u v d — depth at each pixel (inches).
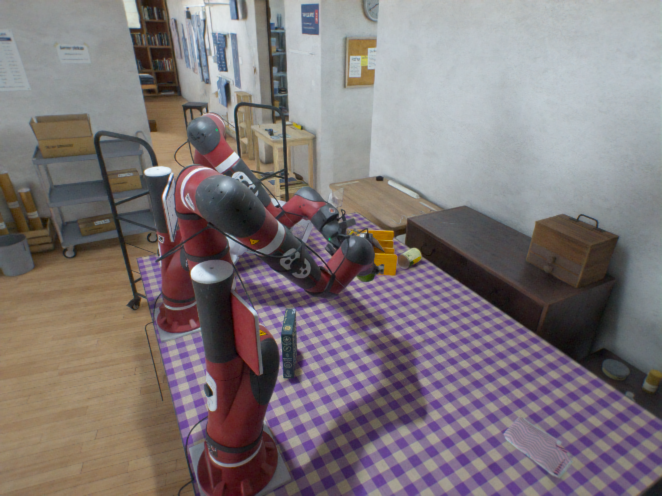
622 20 65.83
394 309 69.13
